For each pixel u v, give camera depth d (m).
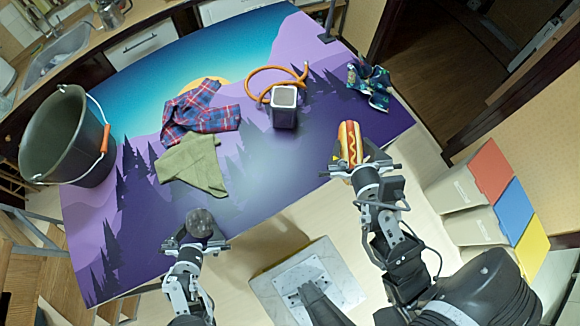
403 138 1.553
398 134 0.685
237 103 0.726
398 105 0.730
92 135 0.513
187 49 0.844
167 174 0.617
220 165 0.645
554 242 0.703
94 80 0.960
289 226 1.326
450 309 0.147
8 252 0.341
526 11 1.869
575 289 0.841
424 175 1.441
